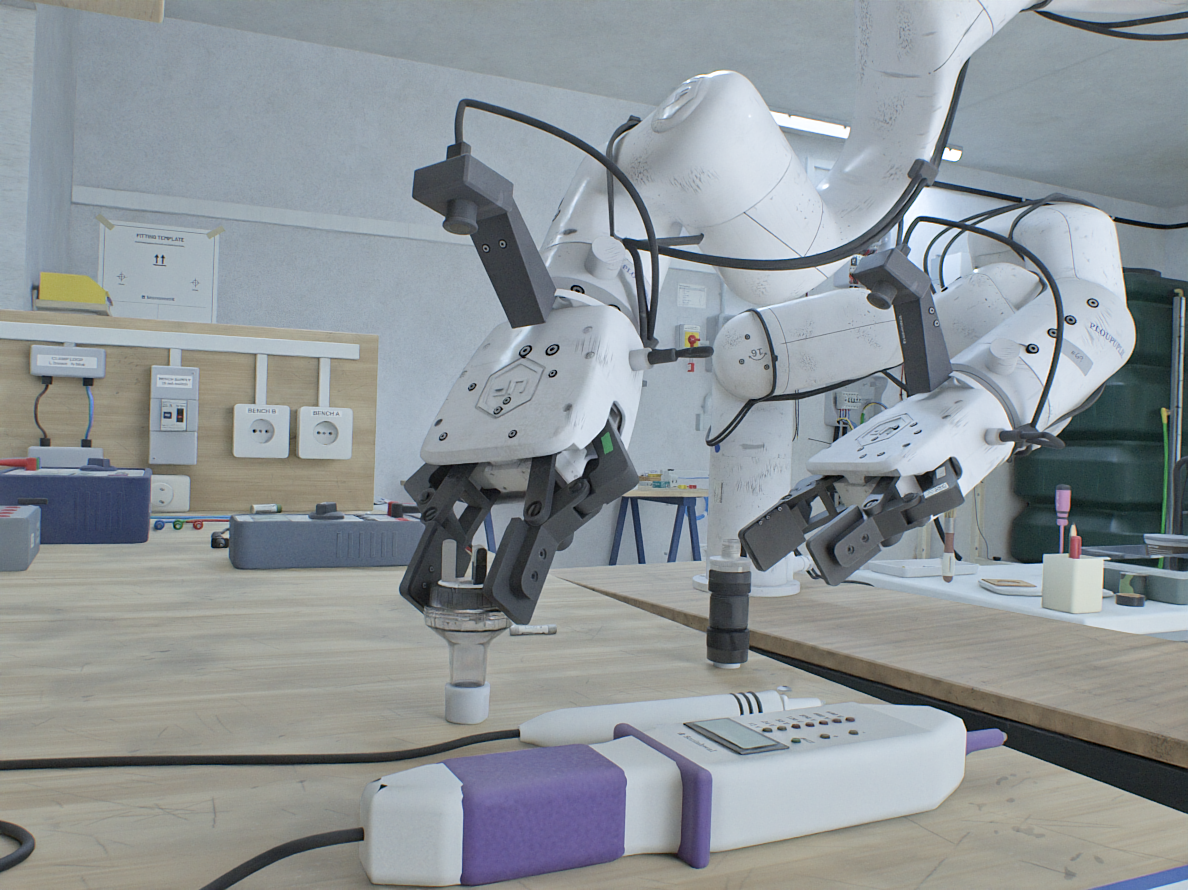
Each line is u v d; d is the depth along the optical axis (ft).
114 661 1.790
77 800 1.119
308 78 12.747
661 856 1.030
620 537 14.383
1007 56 12.430
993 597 6.009
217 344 5.051
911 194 1.793
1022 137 15.640
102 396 4.879
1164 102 13.774
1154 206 19.570
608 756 1.052
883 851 1.057
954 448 1.927
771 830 1.055
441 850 0.926
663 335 14.986
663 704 1.450
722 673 1.869
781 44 12.364
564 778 0.984
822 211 1.849
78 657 1.809
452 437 1.627
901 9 1.748
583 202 1.845
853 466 1.981
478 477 1.675
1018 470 17.574
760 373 3.387
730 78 1.691
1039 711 2.150
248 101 12.446
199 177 12.227
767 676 1.855
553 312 1.723
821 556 1.842
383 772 1.259
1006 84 13.393
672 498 13.066
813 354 3.361
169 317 12.113
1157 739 1.930
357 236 13.057
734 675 1.855
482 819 0.936
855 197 1.908
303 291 12.785
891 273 2.013
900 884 0.977
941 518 17.362
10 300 8.020
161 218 12.056
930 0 1.703
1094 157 16.521
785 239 1.804
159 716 1.462
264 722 1.455
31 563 2.984
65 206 10.998
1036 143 15.913
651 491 12.520
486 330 13.826
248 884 0.930
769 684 1.793
